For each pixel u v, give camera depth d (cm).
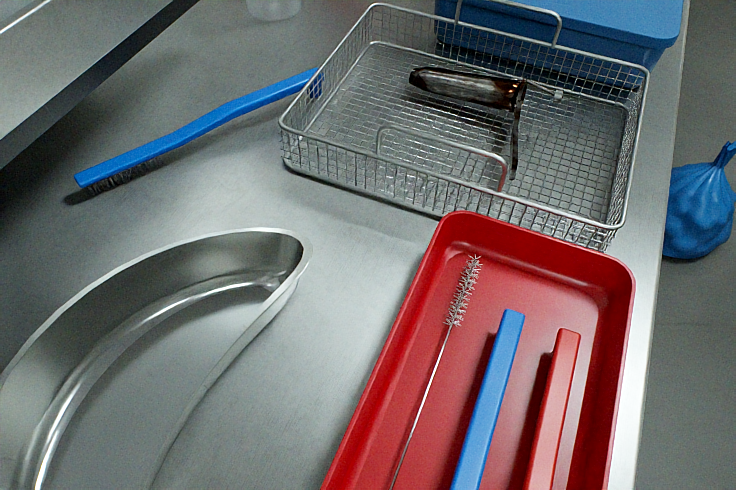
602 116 49.7
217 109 45.4
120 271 33.2
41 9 31.2
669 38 47.4
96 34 35.4
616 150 47.6
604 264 37.2
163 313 36.4
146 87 51.0
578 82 53.4
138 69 52.6
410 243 40.8
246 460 31.1
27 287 37.6
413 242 40.9
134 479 30.2
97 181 41.6
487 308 37.4
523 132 48.7
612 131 49.1
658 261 40.6
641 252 40.9
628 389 34.3
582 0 50.8
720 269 152.5
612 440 29.4
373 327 36.5
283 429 32.2
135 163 42.6
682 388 130.9
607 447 29.2
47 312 36.5
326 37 56.8
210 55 54.3
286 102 50.3
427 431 32.2
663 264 153.0
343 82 51.8
